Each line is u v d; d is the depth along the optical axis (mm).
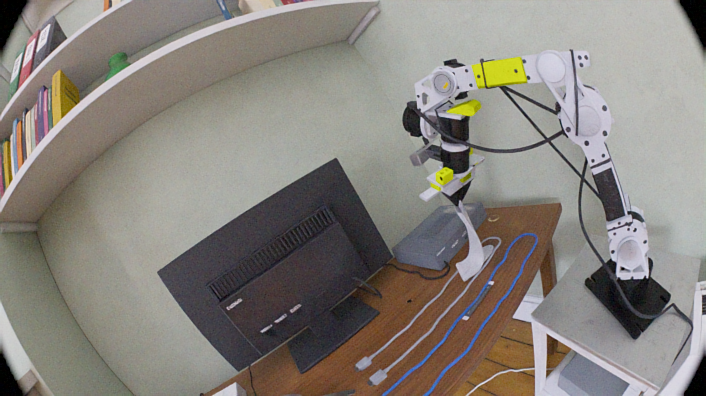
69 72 298
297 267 553
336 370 459
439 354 372
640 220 186
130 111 466
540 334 381
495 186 793
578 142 232
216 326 478
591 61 310
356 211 663
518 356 774
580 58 171
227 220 693
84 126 331
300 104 822
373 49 878
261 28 554
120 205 527
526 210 611
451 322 432
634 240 187
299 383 458
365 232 671
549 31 360
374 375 388
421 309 522
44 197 305
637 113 257
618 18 170
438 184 451
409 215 989
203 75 597
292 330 531
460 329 400
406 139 1014
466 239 667
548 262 557
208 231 663
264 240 554
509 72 263
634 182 332
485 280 482
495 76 283
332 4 604
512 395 617
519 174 684
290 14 559
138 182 563
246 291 496
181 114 636
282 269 537
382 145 957
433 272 634
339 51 907
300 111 820
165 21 511
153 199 586
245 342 504
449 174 439
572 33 311
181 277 456
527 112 554
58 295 325
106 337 429
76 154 368
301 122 820
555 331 318
